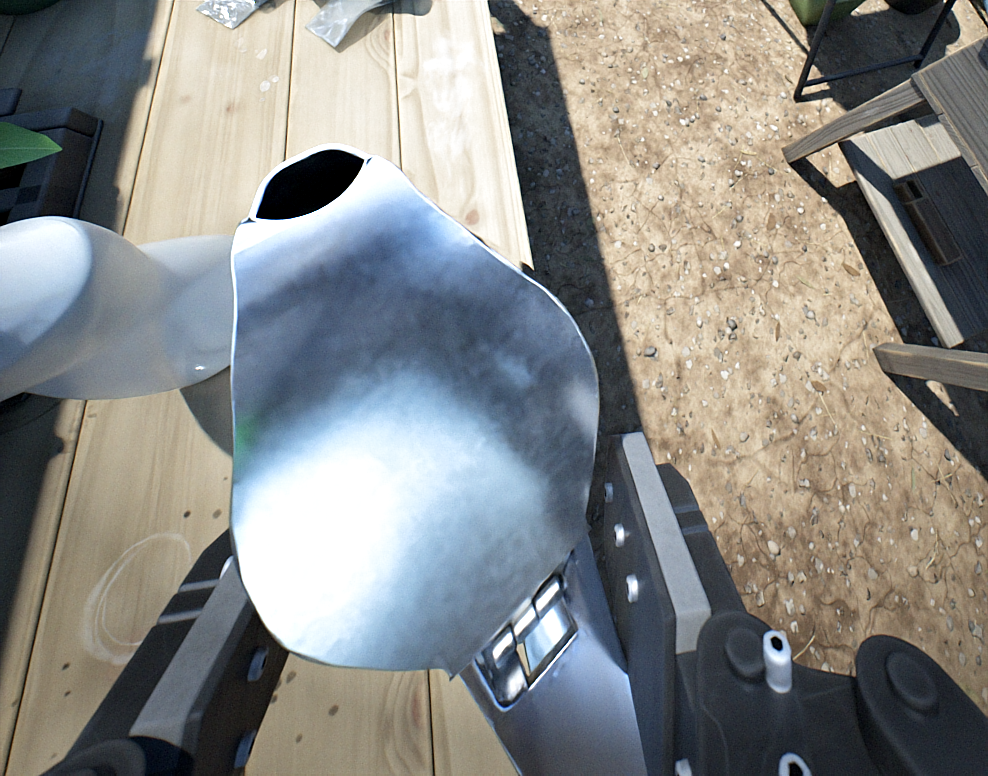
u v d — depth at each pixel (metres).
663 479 0.088
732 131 1.464
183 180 0.395
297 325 0.055
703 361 1.119
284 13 0.493
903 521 1.034
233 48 0.462
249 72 0.453
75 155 0.372
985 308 1.112
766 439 1.062
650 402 1.055
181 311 0.251
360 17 0.508
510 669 0.069
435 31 0.518
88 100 0.412
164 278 0.243
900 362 1.126
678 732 0.058
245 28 0.476
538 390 0.071
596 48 1.523
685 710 0.056
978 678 0.927
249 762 0.258
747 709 0.051
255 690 0.062
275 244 0.056
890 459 1.091
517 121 1.338
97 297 0.193
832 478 1.050
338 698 0.275
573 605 0.073
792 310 1.220
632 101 1.448
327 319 0.057
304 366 0.055
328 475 0.057
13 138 0.334
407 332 0.061
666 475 0.089
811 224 1.357
